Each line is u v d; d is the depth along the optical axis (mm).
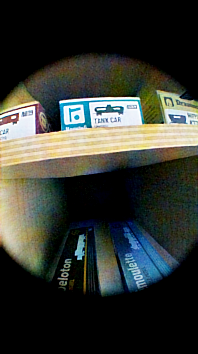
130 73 267
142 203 443
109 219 607
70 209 637
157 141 82
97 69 247
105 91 336
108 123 107
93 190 651
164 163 278
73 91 317
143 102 331
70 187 641
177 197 242
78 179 646
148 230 407
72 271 205
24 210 225
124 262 217
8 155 72
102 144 78
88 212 645
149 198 380
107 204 656
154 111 119
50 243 324
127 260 222
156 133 82
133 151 85
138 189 469
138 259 219
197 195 185
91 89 320
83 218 642
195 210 191
